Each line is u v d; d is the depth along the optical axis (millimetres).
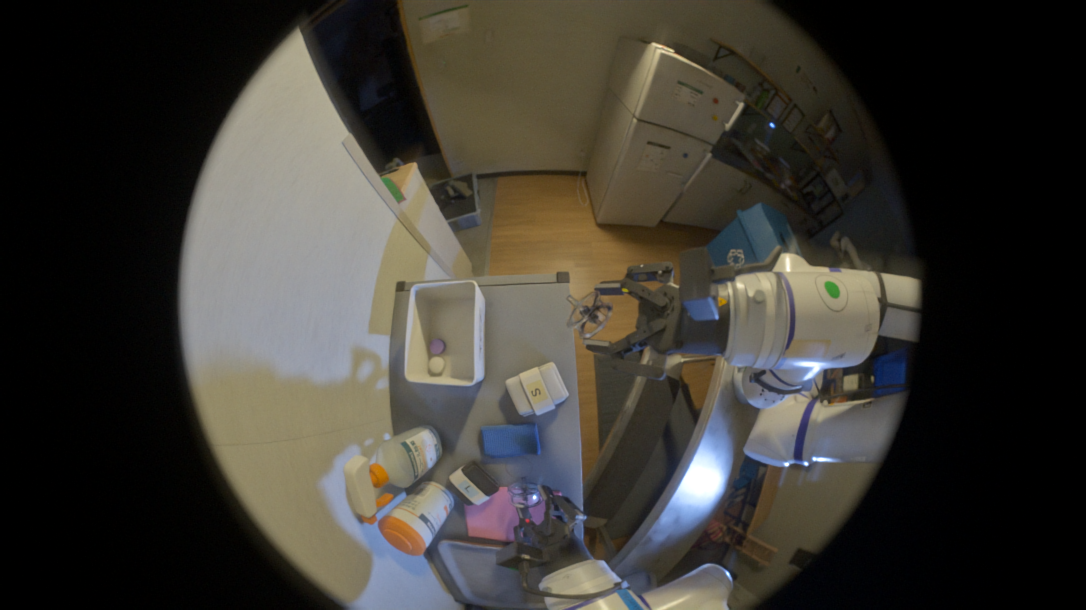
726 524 718
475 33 462
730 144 990
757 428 284
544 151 1461
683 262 133
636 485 981
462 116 1045
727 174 920
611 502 758
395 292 403
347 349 240
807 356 82
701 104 513
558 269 1425
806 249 1948
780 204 1006
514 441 317
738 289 137
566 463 318
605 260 1467
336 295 224
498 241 1471
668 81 456
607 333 1308
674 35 387
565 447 328
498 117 1111
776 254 92
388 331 368
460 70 694
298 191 116
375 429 260
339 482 121
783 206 1013
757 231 758
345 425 190
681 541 286
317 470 95
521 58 688
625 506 922
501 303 406
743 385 229
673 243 1565
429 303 384
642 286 229
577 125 1222
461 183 1372
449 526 242
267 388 69
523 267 1417
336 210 204
